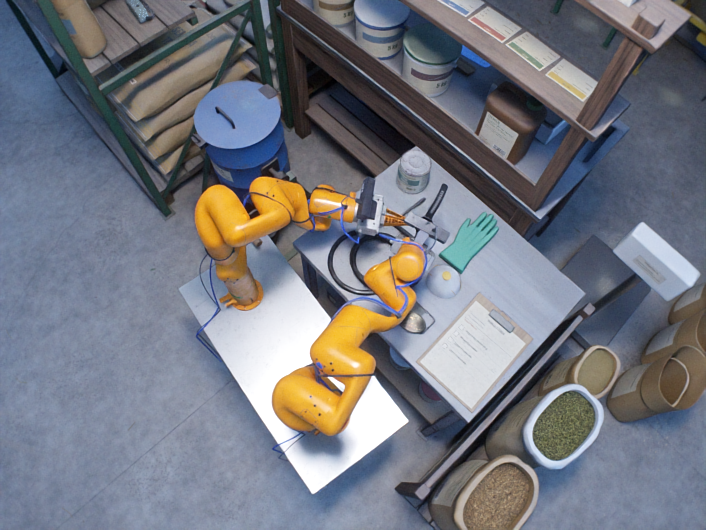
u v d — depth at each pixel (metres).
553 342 1.800
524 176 1.585
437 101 1.845
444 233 1.306
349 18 1.972
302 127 2.720
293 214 1.286
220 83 2.308
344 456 1.561
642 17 0.938
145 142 2.378
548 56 1.360
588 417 1.602
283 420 1.101
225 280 1.504
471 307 1.576
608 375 1.812
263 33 2.142
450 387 1.473
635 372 2.119
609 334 2.271
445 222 1.703
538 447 1.566
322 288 2.154
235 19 2.496
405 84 1.747
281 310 1.754
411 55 1.691
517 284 1.616
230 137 1.752
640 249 1.546
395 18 1.765
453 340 1.532
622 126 1.825
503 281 1.619
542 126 1.707
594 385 1.791
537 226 2.388
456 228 1.695
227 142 1.744
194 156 2.553
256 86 1.846
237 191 2.032
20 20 2.407
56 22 1.430
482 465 1.635
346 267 1.630
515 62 1.348
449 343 1.528
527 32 1.399
